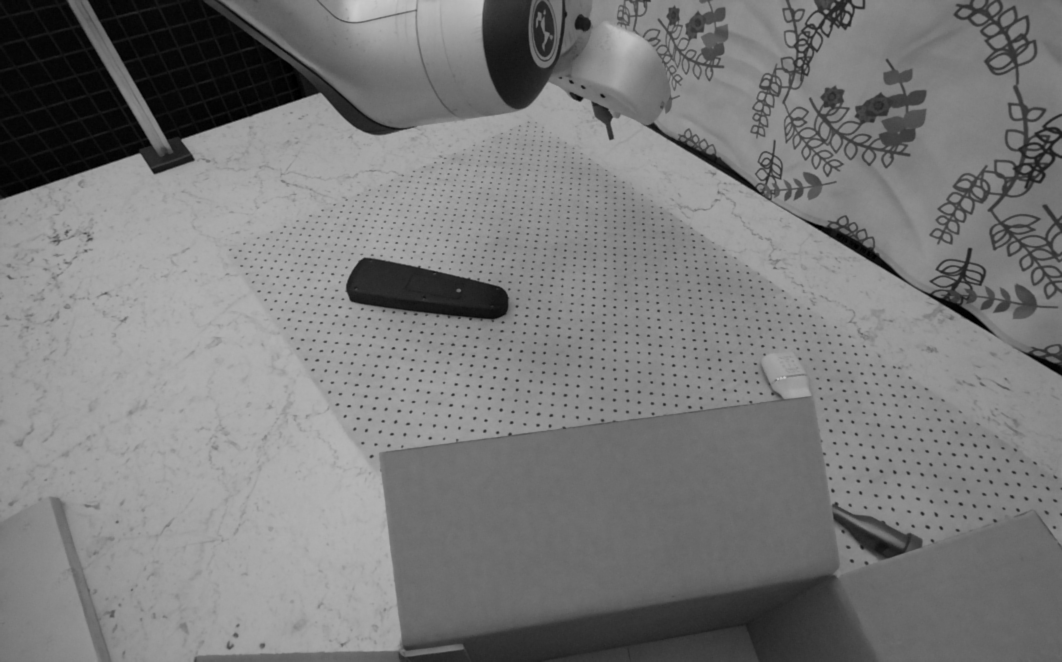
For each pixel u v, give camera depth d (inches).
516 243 28.49
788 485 12.40
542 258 27.85
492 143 34.01
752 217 30.24
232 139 33.74
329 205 30.09
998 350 24.87
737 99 30.60
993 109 21.77
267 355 23.83
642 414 22.38
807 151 28.09
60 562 17.89
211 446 21.15
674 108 33.61
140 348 23.92
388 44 14.09
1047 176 21.25
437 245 28.27
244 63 62.07
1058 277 22.50
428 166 32.42
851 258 28.39
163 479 20.29
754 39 28.10
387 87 14.82
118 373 23.10
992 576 10.31
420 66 14.02
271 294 25.96
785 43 26.81
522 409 22.41
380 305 25.48
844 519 19.28
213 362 23.55
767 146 30.13
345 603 17.85
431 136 34.40
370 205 30.11
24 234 28.17
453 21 13.14
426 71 14.10
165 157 31.68
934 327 25.63
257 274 26.74
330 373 23.29
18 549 18.11
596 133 35.01
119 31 54.50
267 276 26.67
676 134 34.54
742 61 29.17
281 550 18.83
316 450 21.14
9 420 21.64
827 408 22.75
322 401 22.48
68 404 22.14
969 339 25.23
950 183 24.14
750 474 12.31
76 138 57.72
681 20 30.58
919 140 24.54
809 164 28.37
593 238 28.85
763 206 30.84
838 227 29.53
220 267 27.02
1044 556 9.79
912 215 26.18
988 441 21.96
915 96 23.68
